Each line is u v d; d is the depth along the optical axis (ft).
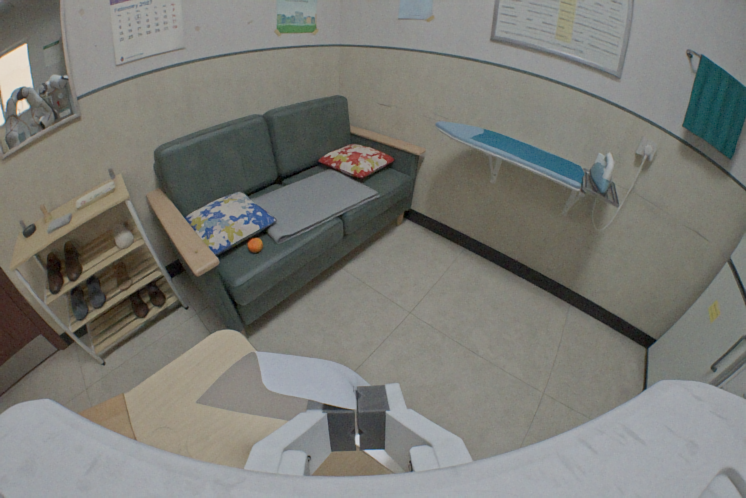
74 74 2.012
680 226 2.536
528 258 4.941
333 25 4.961
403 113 5.320
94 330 3.251
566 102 3.224
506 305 4.660
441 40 4.010
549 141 3.715
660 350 2.887
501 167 4.524
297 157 5.056
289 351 3.888
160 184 3.629
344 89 5.962
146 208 3.888
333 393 0.245
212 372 1.307
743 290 1.256
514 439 2.783
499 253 5.327
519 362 3.741
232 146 3.998
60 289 2.350
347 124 5.740
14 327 2.071
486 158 4.640
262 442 0.178
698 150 1.917
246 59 4.057
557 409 3.024
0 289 1.807
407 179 5.325
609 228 3.548
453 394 3.409
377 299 4.754
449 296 4.836
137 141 3.301
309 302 4.639
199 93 3.751
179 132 3.812
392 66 4.900
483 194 5.028
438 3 3.631
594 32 2.338
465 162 4.967
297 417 0.220
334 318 4.411
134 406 1.037
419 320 4.428
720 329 1.506
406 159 5.410
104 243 3.146
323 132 5.320
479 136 3.824
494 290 4.948
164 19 2.624
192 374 1.275
